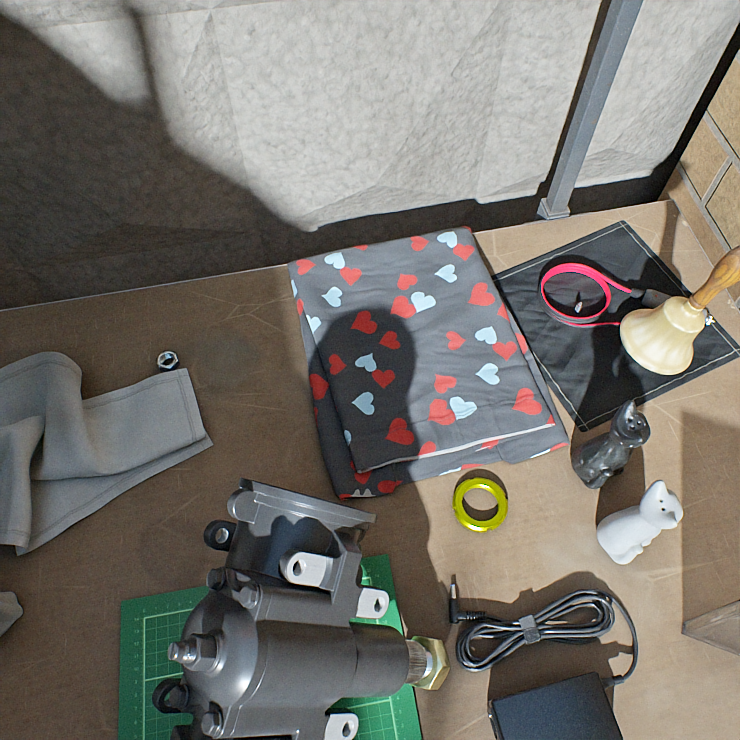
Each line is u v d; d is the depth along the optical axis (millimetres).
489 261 786
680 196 872
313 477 654
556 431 672
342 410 671
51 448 639
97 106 662
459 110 762
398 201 866
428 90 721
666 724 552
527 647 579
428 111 742
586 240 801
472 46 696
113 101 661
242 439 673
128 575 607
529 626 573
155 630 582
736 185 768
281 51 657
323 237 907
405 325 736
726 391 703
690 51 754
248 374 710
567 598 588
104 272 876
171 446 655
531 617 577
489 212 935
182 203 782
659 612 594
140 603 593
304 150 756
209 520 632
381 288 760
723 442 674
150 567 611
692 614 594
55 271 859
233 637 408
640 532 576
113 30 613
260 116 717
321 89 695
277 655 412
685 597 601
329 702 457
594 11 695
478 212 934
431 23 668
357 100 713
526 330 738
